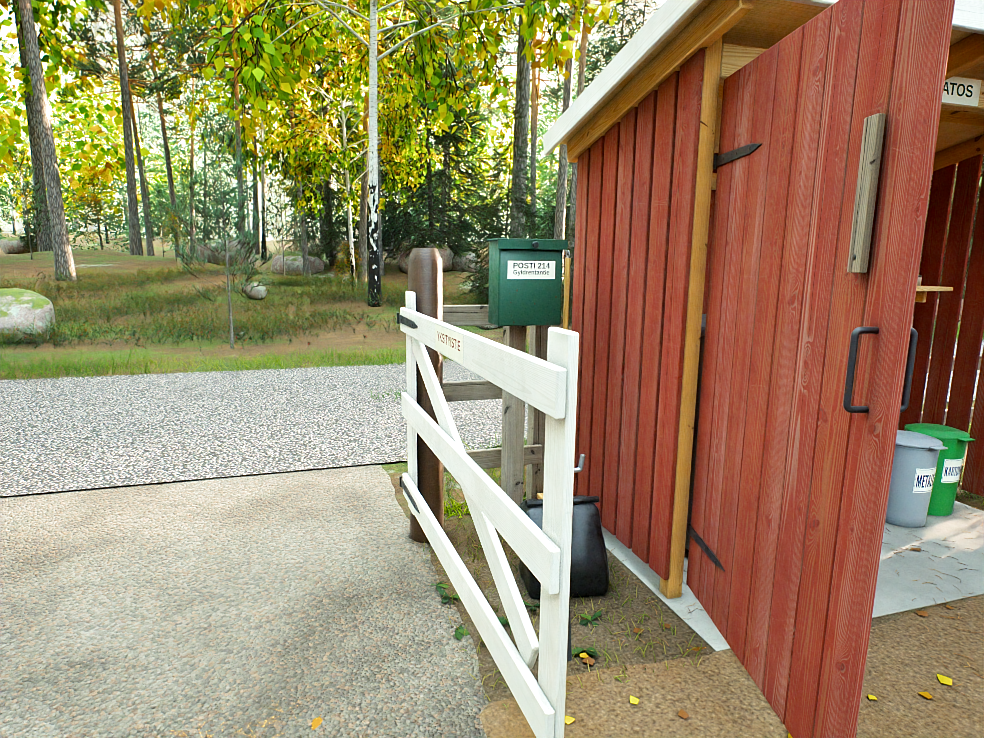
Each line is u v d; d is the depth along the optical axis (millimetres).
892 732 1577
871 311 1197
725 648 1911
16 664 1800
